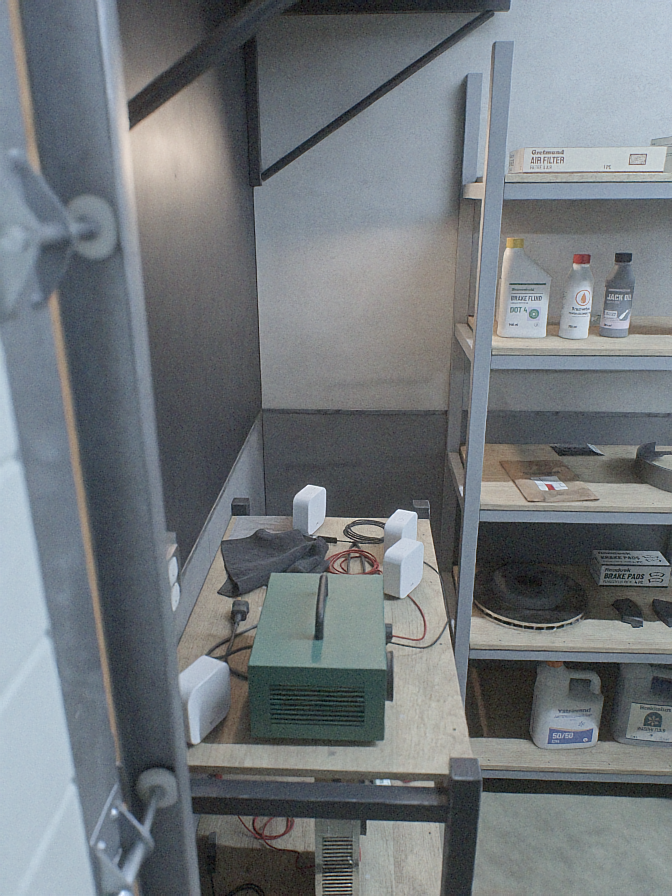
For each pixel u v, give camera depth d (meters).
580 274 1.617
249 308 1.875
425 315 1.997
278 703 1.031
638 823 1.946
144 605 0.651
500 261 1.937
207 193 1.368
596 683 2.012
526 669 2.383
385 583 1.309
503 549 2.240
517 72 1.777
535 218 1.894
